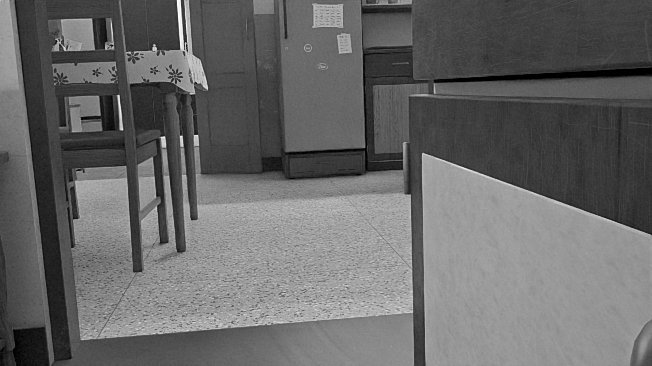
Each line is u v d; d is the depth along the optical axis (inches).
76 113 198.84
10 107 54.45
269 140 190.24
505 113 14.82
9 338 54.44
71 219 102.77
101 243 105.55
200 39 180.84
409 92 176.05
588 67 11.15
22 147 55.04
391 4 176.88
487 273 16.42
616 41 10.23
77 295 78.46
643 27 9.52
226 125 184.37
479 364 17.43
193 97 277.77
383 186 152.74
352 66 166.22
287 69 164.27
